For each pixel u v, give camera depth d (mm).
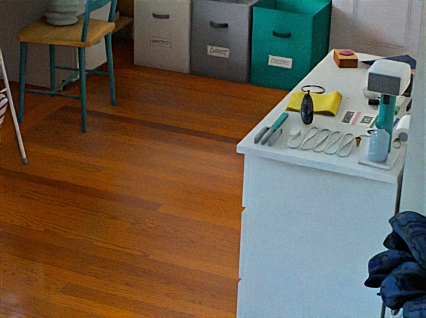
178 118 4930
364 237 2660
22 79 4727
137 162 4446
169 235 3850
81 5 5062
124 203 4081
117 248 3744
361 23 5366
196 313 3362
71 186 4204
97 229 3872
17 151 4508
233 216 4011
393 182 2549
